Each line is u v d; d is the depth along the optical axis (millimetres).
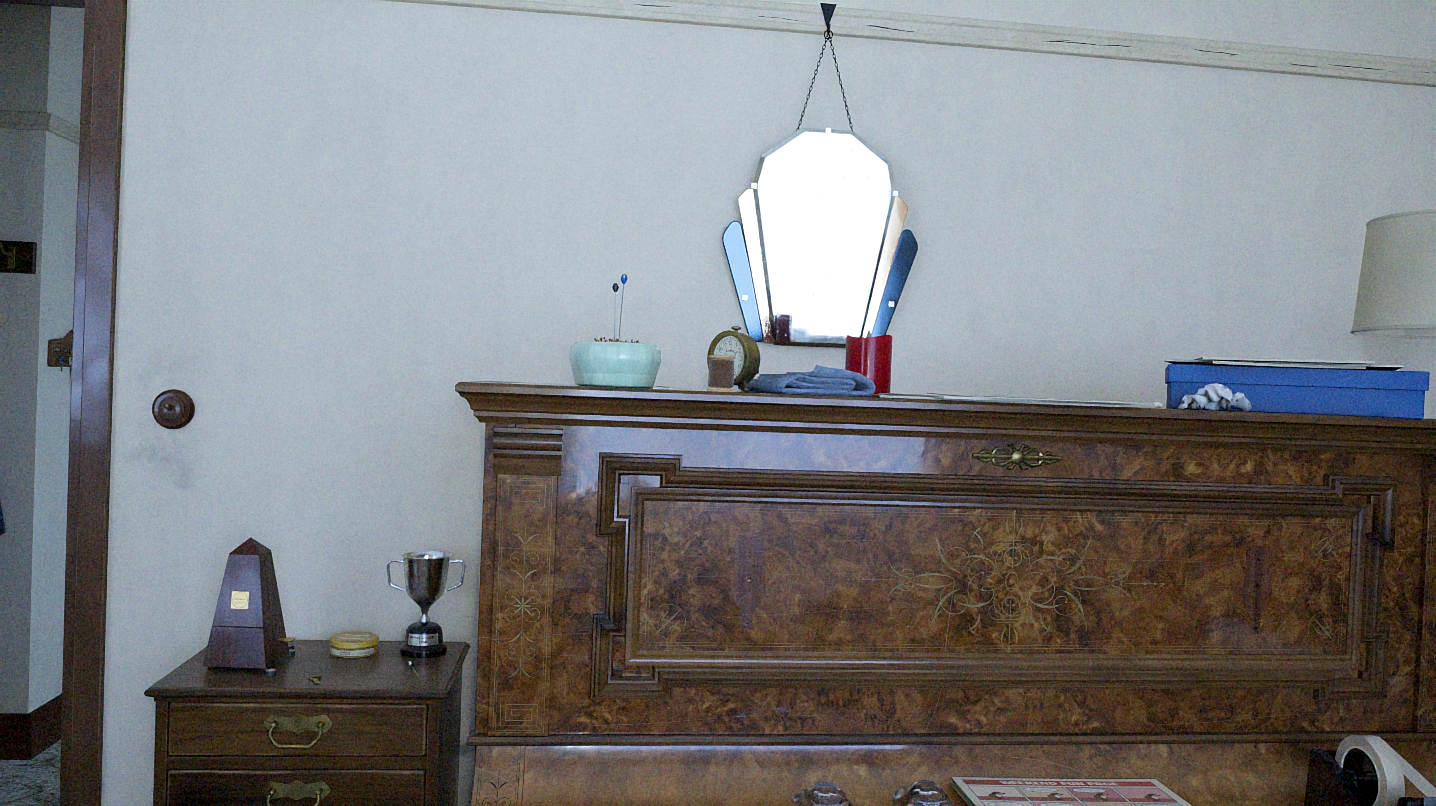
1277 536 1598
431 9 2232
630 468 1461
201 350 2187
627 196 2287
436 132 2237
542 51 2261
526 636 1454
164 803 1841
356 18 2214
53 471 3758
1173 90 2433
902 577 1529
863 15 2321
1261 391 1637
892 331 2362
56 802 3286
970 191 2379
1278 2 2461
